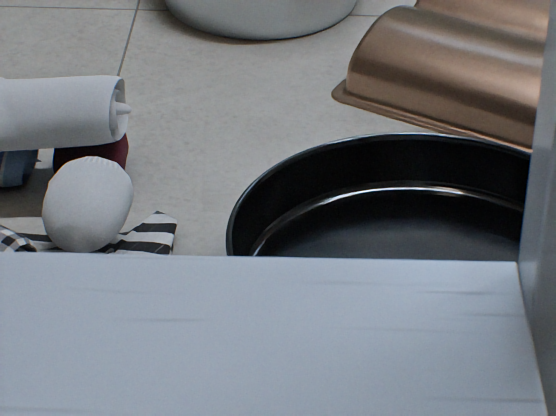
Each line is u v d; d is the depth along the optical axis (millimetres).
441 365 639
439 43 1289
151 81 1345
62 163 1157
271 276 693
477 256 1111
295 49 1401
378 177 1187
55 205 1040
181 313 669
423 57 1282
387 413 612
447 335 656
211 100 1316
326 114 1296
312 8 1411
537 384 628
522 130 1236
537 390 625
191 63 1375
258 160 1229
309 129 1273
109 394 621
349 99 1312
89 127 1121
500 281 691
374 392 623
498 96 1242
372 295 681
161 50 1397
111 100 1138
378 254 1113
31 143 1129
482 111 1249
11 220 1151
